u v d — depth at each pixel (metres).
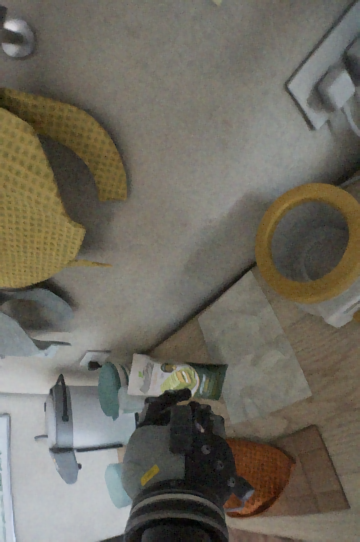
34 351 0.389
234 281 0.426
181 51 0.113
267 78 0.130
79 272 0.325
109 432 0.579
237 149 0.196
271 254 0.214
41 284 0.329
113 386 0.456
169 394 0.234
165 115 0.160
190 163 0.207
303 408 0.251
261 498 0.240
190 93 0.144
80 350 0.587
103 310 0.431
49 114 0.119
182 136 0.180
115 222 0.260
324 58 0.102
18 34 0.075
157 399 0.219
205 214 0.272
